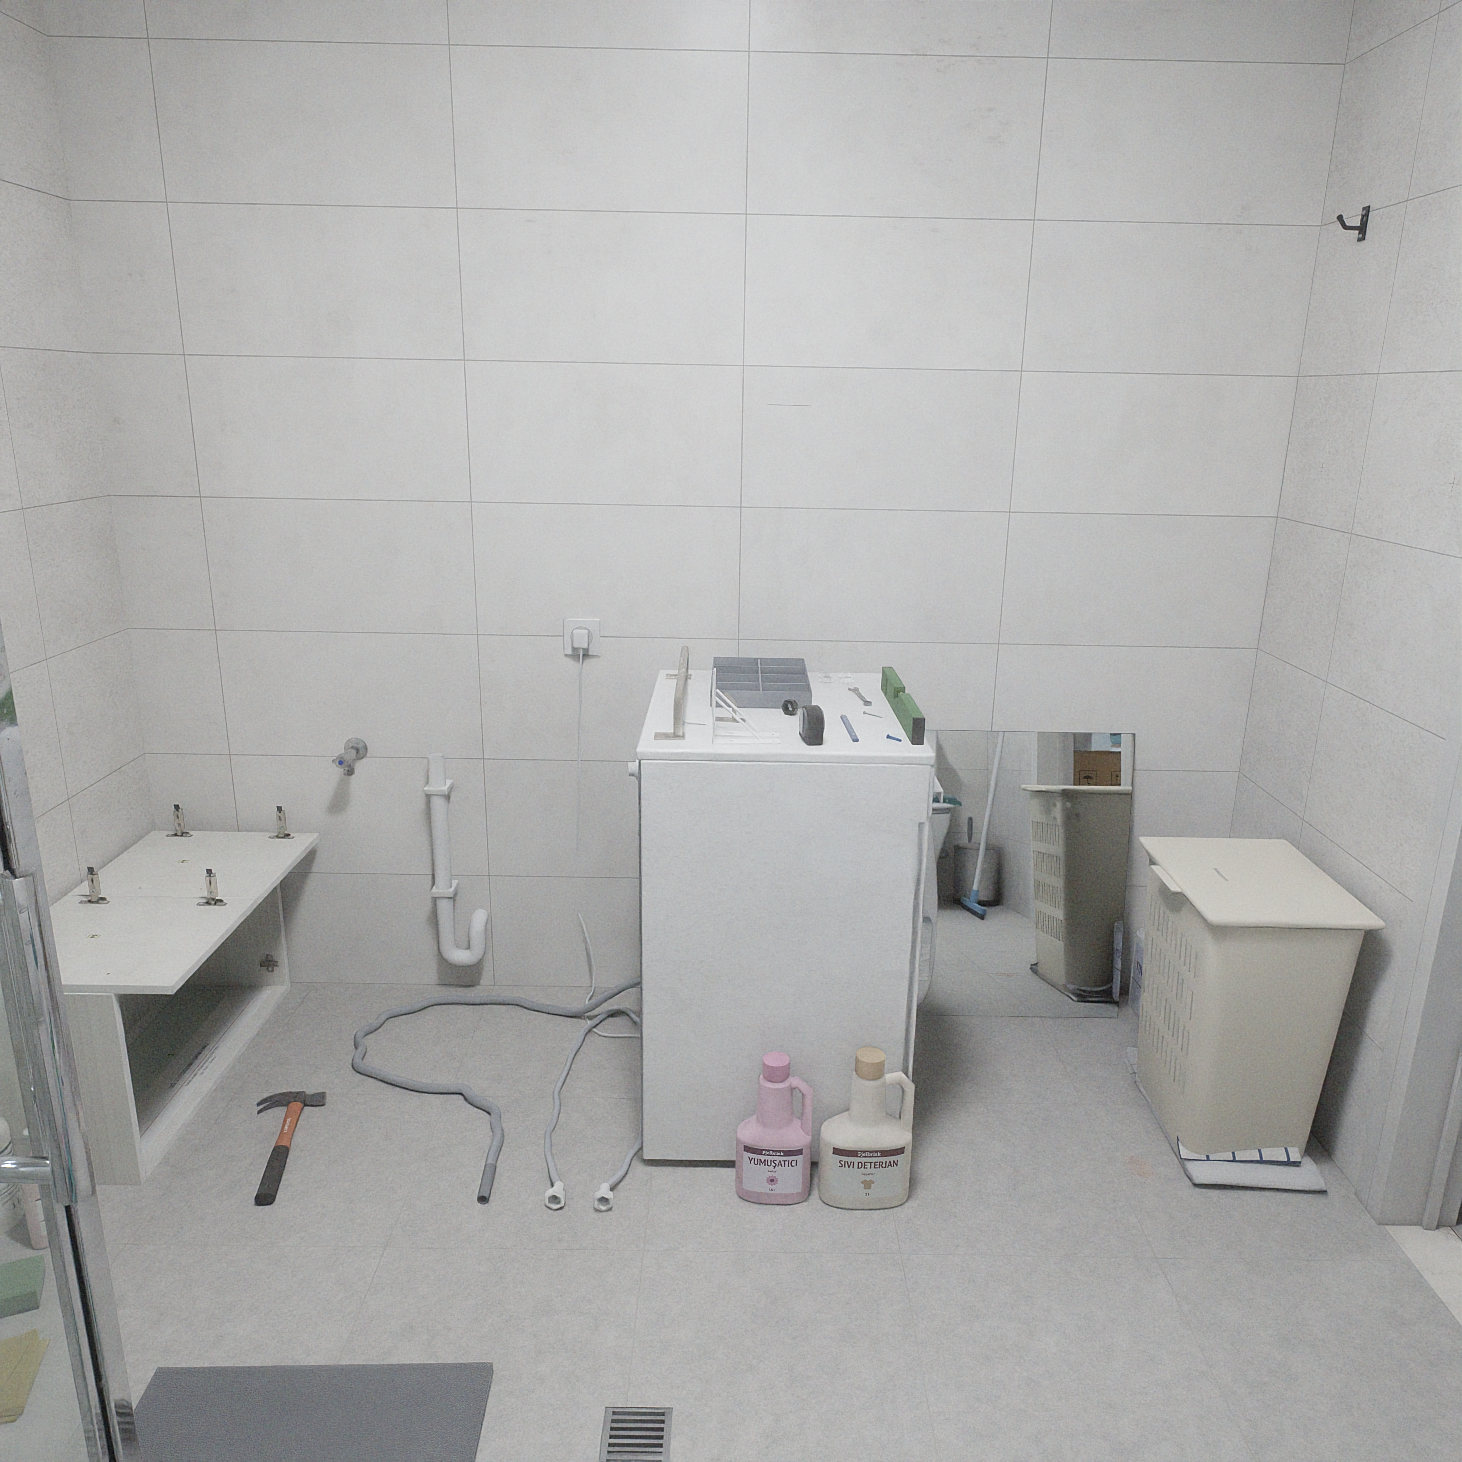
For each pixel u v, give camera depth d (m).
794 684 2.293
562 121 2.314
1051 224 2.371
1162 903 2.308
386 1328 1.813
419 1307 1.856
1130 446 2.498
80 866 2.433
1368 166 2.196
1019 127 2.319
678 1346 1.790
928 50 2.279
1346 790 2.237
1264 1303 1.898
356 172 2.339
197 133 2.318
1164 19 2.265
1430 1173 2.053
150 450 2.495
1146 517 2.542
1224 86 2.299
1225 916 2.041
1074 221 2.369
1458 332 1.912
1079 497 2.529
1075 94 2.302
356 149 2.327
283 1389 1.675
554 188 2.349
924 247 2.382
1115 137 2.325
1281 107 2.310
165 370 2.448
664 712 2.188
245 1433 1.608
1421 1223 2.084
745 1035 2.117
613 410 2.474
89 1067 2.055
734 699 2.224
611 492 2.523
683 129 2.318
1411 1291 1.930
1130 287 2.406
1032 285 2.404
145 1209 2.065
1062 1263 1.978
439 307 2.413
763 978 2.084
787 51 2.279
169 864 2.519
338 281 2.398
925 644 2.622
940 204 2.359
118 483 2.515
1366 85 2.208
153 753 2.692
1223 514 2.540
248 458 2.500
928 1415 1.677
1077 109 2.310
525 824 2.745
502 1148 2.250
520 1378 1.726
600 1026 2.691
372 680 2.643
